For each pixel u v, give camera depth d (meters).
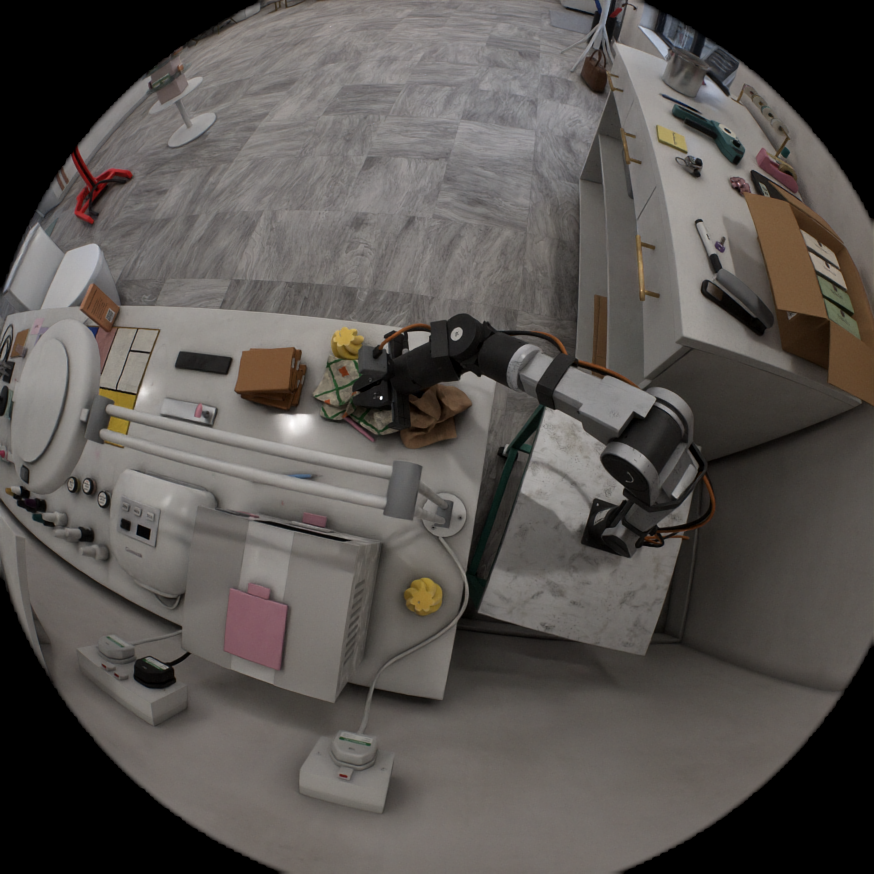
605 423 0.380
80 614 0.450
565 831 0.258
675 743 0.451
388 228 1.672
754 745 0.358
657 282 0.742
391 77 2.006
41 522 0.572
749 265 0.632
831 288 0.504
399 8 2.474
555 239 1.675
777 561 0.833
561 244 1.670
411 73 2.020
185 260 1.643
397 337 0.620
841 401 0.606
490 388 0.707
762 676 0.709
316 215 1.692
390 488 0.291
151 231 1.702
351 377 0.680
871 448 0.543
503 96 1.954
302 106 1.932
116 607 0.574
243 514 0.505
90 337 0.290
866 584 0.461
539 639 1.193
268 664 0.416
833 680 0.428
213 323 0.731
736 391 0.722
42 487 0.250
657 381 0.771
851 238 0.542
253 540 0.458
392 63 2.065
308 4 2.789
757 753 0.324
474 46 2.157
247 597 0.435
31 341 0.731
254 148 1.834
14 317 0.759
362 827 0.247
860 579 0.491
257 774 0.289
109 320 0.715
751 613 0.878
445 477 0.671
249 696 0.471
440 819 0.283
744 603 0.925
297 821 0.228
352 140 1.826
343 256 1.635
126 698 0.289
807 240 0.529
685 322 0.593
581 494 0.756
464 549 0.646
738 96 0.887
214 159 1.826
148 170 1.850
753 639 0.828
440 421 0.655
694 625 1.147
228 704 0.424
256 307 1.577
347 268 1.621
